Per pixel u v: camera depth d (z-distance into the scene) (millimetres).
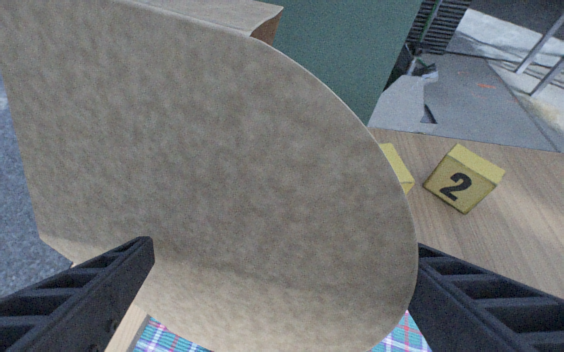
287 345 114
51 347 54
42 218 127
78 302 64
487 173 373
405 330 300
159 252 110
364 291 85
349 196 71
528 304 59
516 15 3442
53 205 119
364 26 605
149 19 65
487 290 70
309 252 85
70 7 70
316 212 77
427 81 1442
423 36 2352
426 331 73
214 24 62
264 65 62
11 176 1237
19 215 1127
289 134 68
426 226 394
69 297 66
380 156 64
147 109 78
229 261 99
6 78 90
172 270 114
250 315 112
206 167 82
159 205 97
